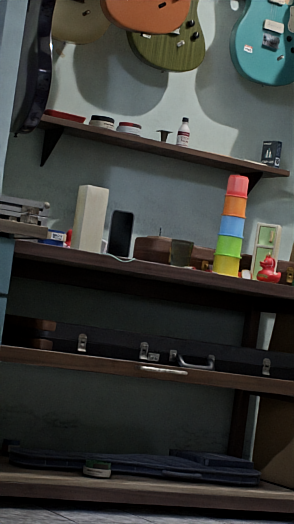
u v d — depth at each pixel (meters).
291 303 4.604
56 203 4.428
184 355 4.146
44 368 4.419
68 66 4.440
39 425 4.415
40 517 3.697
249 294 4.687
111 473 4.180
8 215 3.952
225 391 4.807
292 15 4.758
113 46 4.529
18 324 4.045
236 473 4.303
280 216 4.918
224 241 4.231
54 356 3.823
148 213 4.618
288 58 4.754
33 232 3.051
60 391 4.453
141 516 3.995
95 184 4.504
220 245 4.239
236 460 4.396
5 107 3.368
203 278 4.083
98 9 4.343
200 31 4.555
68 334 3.930
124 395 4.584
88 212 3.951
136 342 4.054
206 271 4.190
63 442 4.464
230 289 4.479
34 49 3.538
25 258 4.286
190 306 4.718
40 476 3.844
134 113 4.578
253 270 4.391
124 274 4.462
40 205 4.001
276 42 4.705
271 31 4.713
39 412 4.414
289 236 4.942
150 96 4.611
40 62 3.500
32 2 3.597
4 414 4.347
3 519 3.569
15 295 4.357
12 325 4.087
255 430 4.881
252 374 4.286
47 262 4.359
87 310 4.500
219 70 4.760
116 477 4.089
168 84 4.648
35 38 3.542
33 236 3.052
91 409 4.517
